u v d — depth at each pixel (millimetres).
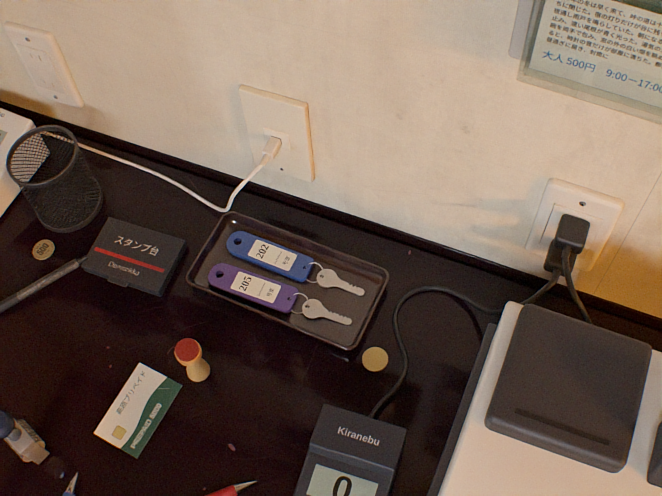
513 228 715
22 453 654
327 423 652
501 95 573
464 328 754
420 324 758
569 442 495
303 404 719
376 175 735
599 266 708
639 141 551
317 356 744
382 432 646
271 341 755
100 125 876
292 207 838
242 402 722
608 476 503
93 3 679
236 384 732
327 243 812
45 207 847
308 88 663
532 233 696
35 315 778
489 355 557
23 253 820
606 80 481
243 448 698
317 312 761
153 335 762
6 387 736
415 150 676
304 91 669
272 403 721
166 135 834
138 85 769
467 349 742
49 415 720
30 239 829
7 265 812
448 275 786
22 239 829
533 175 637
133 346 757
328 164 753
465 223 742
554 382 517
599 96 531
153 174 869
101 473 689
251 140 757
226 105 736
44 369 746
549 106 561
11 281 801
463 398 616
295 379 733
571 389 514
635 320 756
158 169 872
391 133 670
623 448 490
